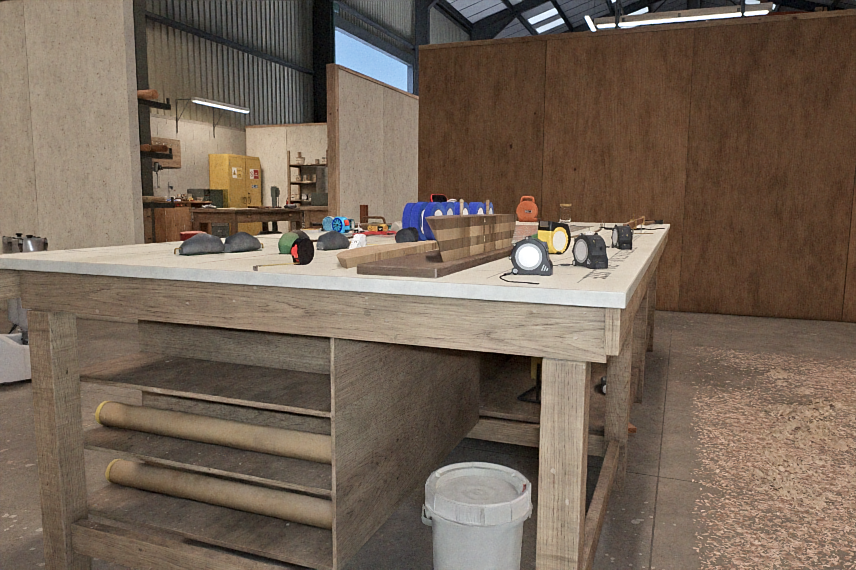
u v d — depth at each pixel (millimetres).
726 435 2620
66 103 4846
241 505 1539
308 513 1474
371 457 1453
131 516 1536
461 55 6035
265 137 13424
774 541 1799
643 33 5455
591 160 5727
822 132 5078
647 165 5566
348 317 1180
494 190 6073
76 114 4823
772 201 5258
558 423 1050
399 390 1581
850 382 3420
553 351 1052
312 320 1209
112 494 1649
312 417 1599
